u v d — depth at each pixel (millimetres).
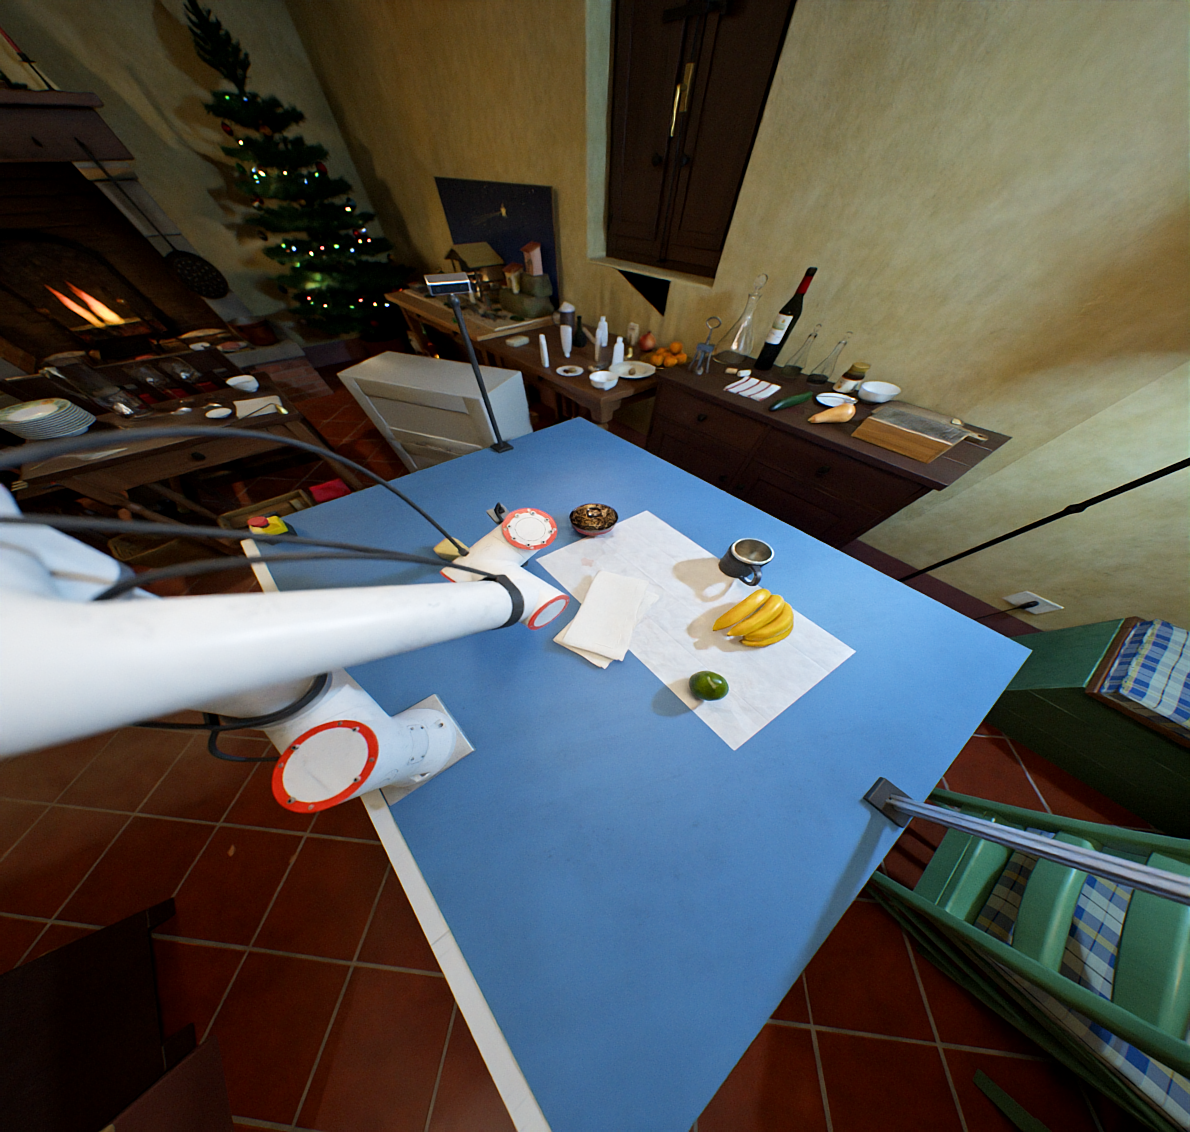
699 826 502
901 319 966
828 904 450
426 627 257
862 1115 724
